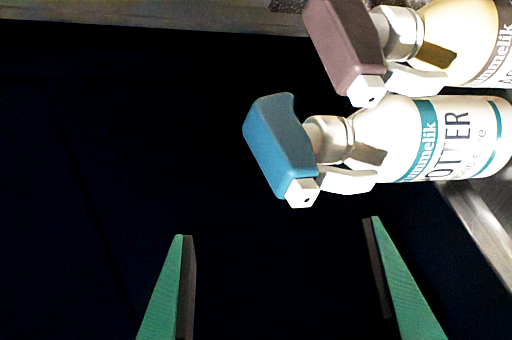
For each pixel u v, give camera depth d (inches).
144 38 91.05
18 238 65.38
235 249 73.40
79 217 69.17
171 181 76.18
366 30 19.36
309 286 73.73
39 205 68.43
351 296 74.04
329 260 76.95
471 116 24.21
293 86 92.99
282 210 79.18
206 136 82.36
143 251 68.54
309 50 92.91
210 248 72.36
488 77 21.86
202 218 74.46
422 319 6.12
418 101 23.47
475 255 74.43
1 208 66.75
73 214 69.15
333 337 69.96
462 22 20.65
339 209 81.56
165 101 83.65
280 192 20.93
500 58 21.38
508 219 25.92
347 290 75.18
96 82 81.64
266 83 91.42
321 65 91.28
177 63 87.76
